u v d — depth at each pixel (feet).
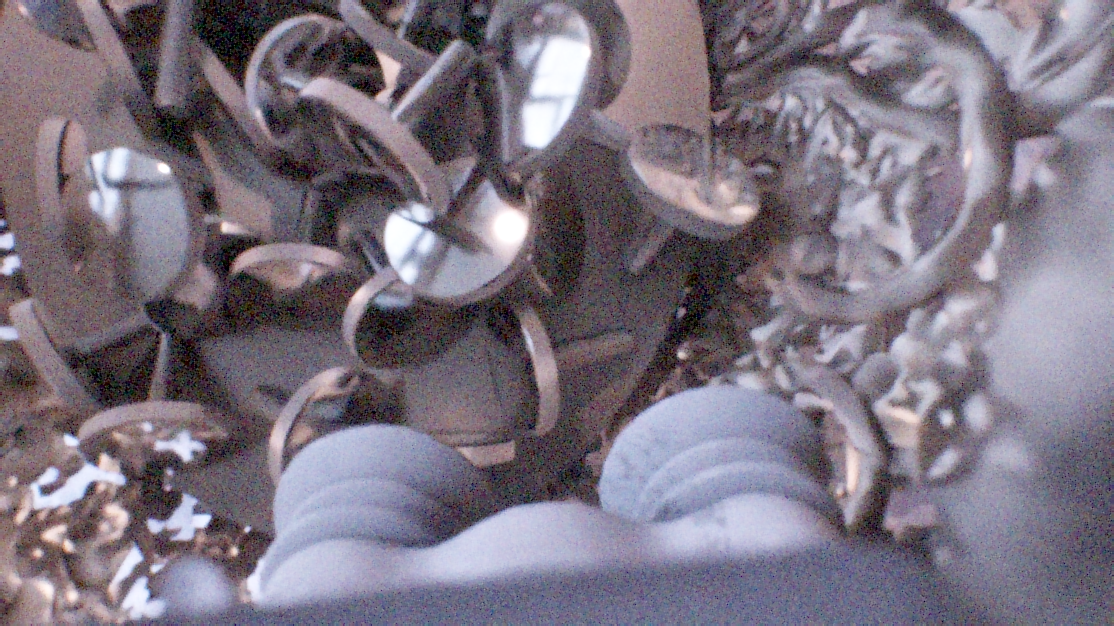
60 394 0.425
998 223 0.310
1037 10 0.630
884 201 0.368
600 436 0.494
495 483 0.485
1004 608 0.248
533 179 0.421
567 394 0.489
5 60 0.535
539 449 0.486
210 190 0.517
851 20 0.400
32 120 0.529
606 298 0.494
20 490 0.445
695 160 0.426
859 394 0.346
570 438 0.486
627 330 0.474
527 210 0.387
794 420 0.284
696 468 0.264
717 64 0.500
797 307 0.399
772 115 0.450
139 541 0.458
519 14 0.375
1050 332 0.276
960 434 0.294
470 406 0.491
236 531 0.490
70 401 0.430
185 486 0.496
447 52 0.383
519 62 0.369
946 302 0.323
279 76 0.405
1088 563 0.232
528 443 0.487
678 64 0.507
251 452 0.496
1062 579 0.236
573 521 0.231
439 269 0.388
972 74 0.336
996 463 0.276
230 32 0.454
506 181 0.398
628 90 0.507
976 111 0.331
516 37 0.374
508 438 0.433
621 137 0.426
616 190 0.501
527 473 0.485
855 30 0.399
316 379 0.424
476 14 0.459
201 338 0.476
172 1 0.417
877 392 0.338
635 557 0.223
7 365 0.484
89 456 0.431
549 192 0.441
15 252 0.523
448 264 0.388
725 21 0.489
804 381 0.377
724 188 0.416
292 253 0.416
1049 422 0.264
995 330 0.297
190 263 0.400
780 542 0.216
